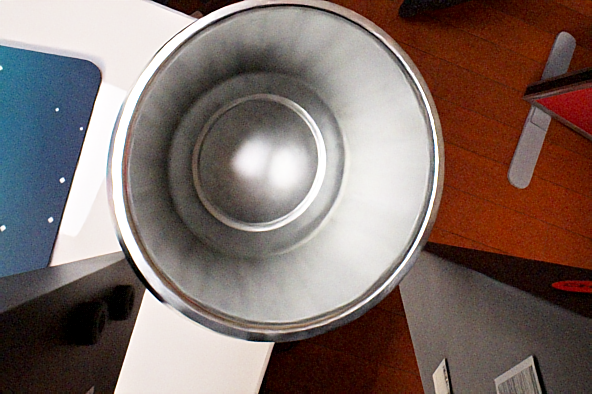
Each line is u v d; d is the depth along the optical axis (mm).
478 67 1103
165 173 182
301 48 160
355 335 891
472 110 1071
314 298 122
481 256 96
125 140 87
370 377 879
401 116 135
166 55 92
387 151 150
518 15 1168
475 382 78
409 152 131
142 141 135
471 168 1034
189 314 82
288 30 143
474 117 1067
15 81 241
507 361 68
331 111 205
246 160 189
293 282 142
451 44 1101
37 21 253
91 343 81
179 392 226
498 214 1022
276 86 206
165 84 135
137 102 89
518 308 65
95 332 80
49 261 227
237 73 199
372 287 90
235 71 194
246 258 183
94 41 257
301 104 208
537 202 1052
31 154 234
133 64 259
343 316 87
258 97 206
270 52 171
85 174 240
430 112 99
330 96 197
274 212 189
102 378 93
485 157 1049
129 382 222
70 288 77
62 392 76
